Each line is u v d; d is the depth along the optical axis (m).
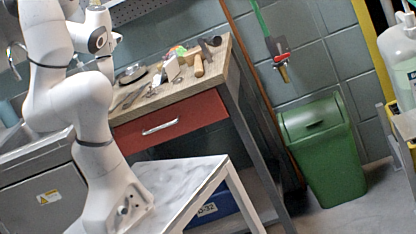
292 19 2.134
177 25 2.185
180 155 2.440
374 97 2.243
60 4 1.293
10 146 2.116
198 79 1.714
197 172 1.347
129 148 1.830
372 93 2.236
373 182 2.226
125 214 1.219
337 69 2.205
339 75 2.215
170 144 2.420
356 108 2.273
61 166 1.807
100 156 1.213
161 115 1.767
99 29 1.661
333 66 2.204
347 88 2.240
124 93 2.000
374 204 2.085
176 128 1.783
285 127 2.108
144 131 1.779
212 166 1.340
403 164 1.815
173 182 1.356
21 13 1.176
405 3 1.657
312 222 2.170
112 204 1.215
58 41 1.171
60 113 1.164
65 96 1.146
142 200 1.271
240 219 2.031
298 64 2.212
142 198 1.272
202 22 2.171
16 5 1.197
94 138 1.194
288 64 2.215
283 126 2.085
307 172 2.127
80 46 1.644
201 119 1.761
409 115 1.669
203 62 1.888
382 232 1.908
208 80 1.678
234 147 2.399
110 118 1.766
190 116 1.760
